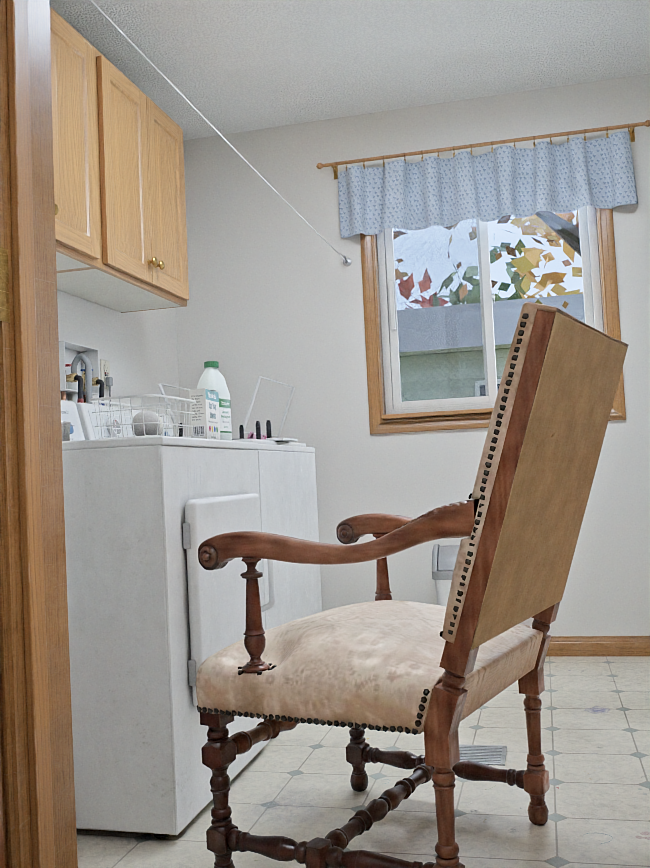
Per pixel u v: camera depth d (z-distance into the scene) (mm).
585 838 1850
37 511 1036
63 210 2555
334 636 1678
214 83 3534
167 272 3278
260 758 2488
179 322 4089
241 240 4028
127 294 3208
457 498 3753
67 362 3112
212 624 2097
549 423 1516
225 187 4056
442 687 1497
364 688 1548
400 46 3296
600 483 3614
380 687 1536
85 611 1984
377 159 3820
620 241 3625
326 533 3886
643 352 3589
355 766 2186
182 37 3150
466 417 3747
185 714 1995
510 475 1431
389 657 1590
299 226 3963
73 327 3174
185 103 3710
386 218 3770
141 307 3459
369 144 3897
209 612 2083
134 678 1950
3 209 1021
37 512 1036
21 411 1022
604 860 1742
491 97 3773
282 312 3969
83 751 1974
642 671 3290
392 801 1852
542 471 1553
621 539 3586
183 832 1984
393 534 1531
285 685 1621
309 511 3189
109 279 2958
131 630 1955
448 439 3770
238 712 1667
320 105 3796
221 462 2313
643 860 1732
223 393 2542
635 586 3567
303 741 2629
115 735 1956
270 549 1651
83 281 2968
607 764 2298
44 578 1062
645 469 3573
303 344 3940
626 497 3587
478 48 3339
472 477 3740
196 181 4092
